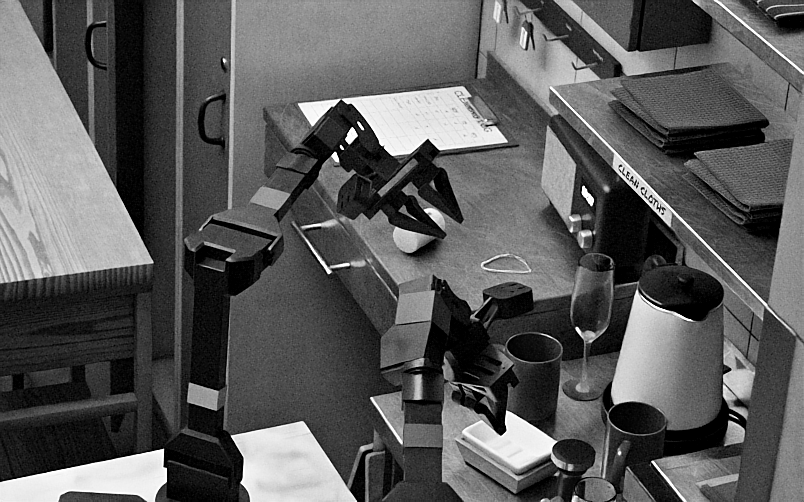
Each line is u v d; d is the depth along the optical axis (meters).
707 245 2.809
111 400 3.546
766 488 1.888
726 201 2.880
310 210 3.738
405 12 3.982
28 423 3.503
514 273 3.466
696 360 3.175
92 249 3.446
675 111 3.044
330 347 4.274
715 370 3.209
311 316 4.222
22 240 3.456
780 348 1.833
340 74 3.992
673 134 2.996
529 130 3.871
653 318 3.163
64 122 3.786
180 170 4.306
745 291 2.736
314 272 4.176
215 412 2.943
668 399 3.197
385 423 3.255
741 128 3.028
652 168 2.971
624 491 2.712
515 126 3.881
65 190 3.593
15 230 3.480
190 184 4.258
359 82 4.015
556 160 3.563
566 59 3.757
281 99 3.970
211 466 2.990
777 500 1.878
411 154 3.118
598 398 3.334
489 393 2.614
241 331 4.177
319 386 4.309
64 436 3.904
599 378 3.379
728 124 3.017
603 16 3.312
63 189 3.596
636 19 3.240
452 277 3.445
